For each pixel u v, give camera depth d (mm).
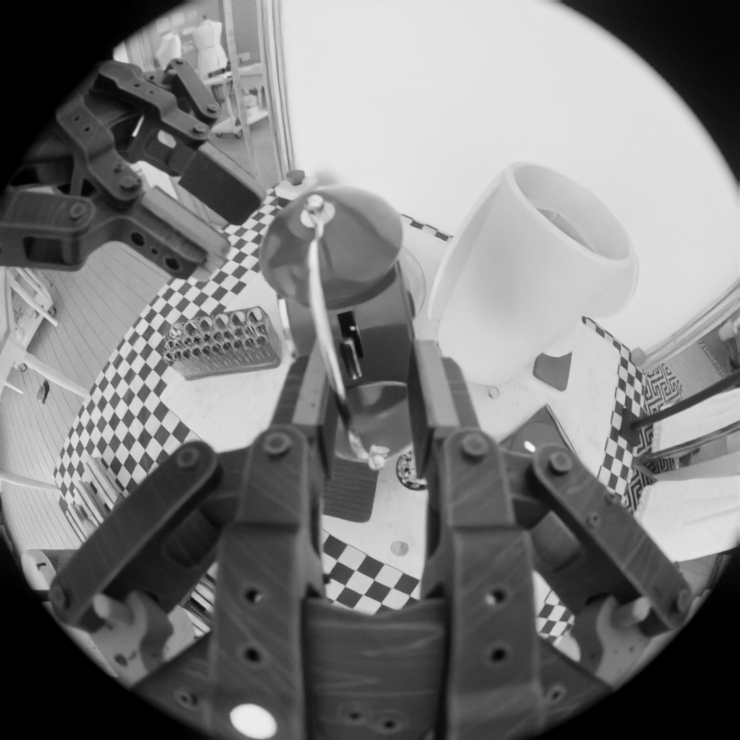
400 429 104
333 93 379
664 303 346
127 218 59
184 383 412
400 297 105
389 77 315
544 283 195
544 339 257
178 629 139
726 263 183
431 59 258
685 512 571
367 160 497
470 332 309
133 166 1917
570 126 246
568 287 185
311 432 63
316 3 192
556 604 293
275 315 466
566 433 409
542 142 297
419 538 346
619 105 164
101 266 1436
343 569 326
